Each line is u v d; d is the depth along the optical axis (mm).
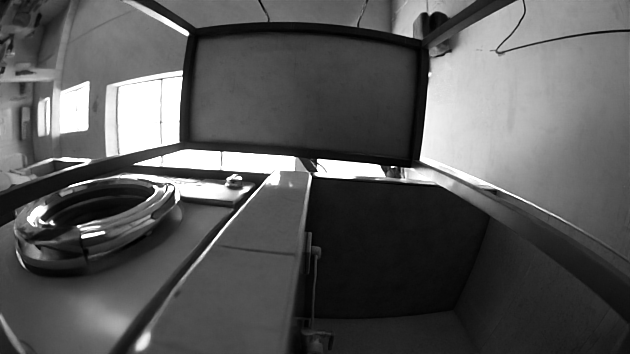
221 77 725
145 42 2172
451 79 1104
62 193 331
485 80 799
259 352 143
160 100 2642
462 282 862
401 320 883
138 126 2791
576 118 345
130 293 199
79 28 1940
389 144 780
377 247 808
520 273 547
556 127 434
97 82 2269
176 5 2057
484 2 296
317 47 700
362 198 762
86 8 1835
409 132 768
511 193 664
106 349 111
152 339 125
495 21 631
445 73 1165
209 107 751
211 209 496
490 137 802
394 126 764
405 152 786
